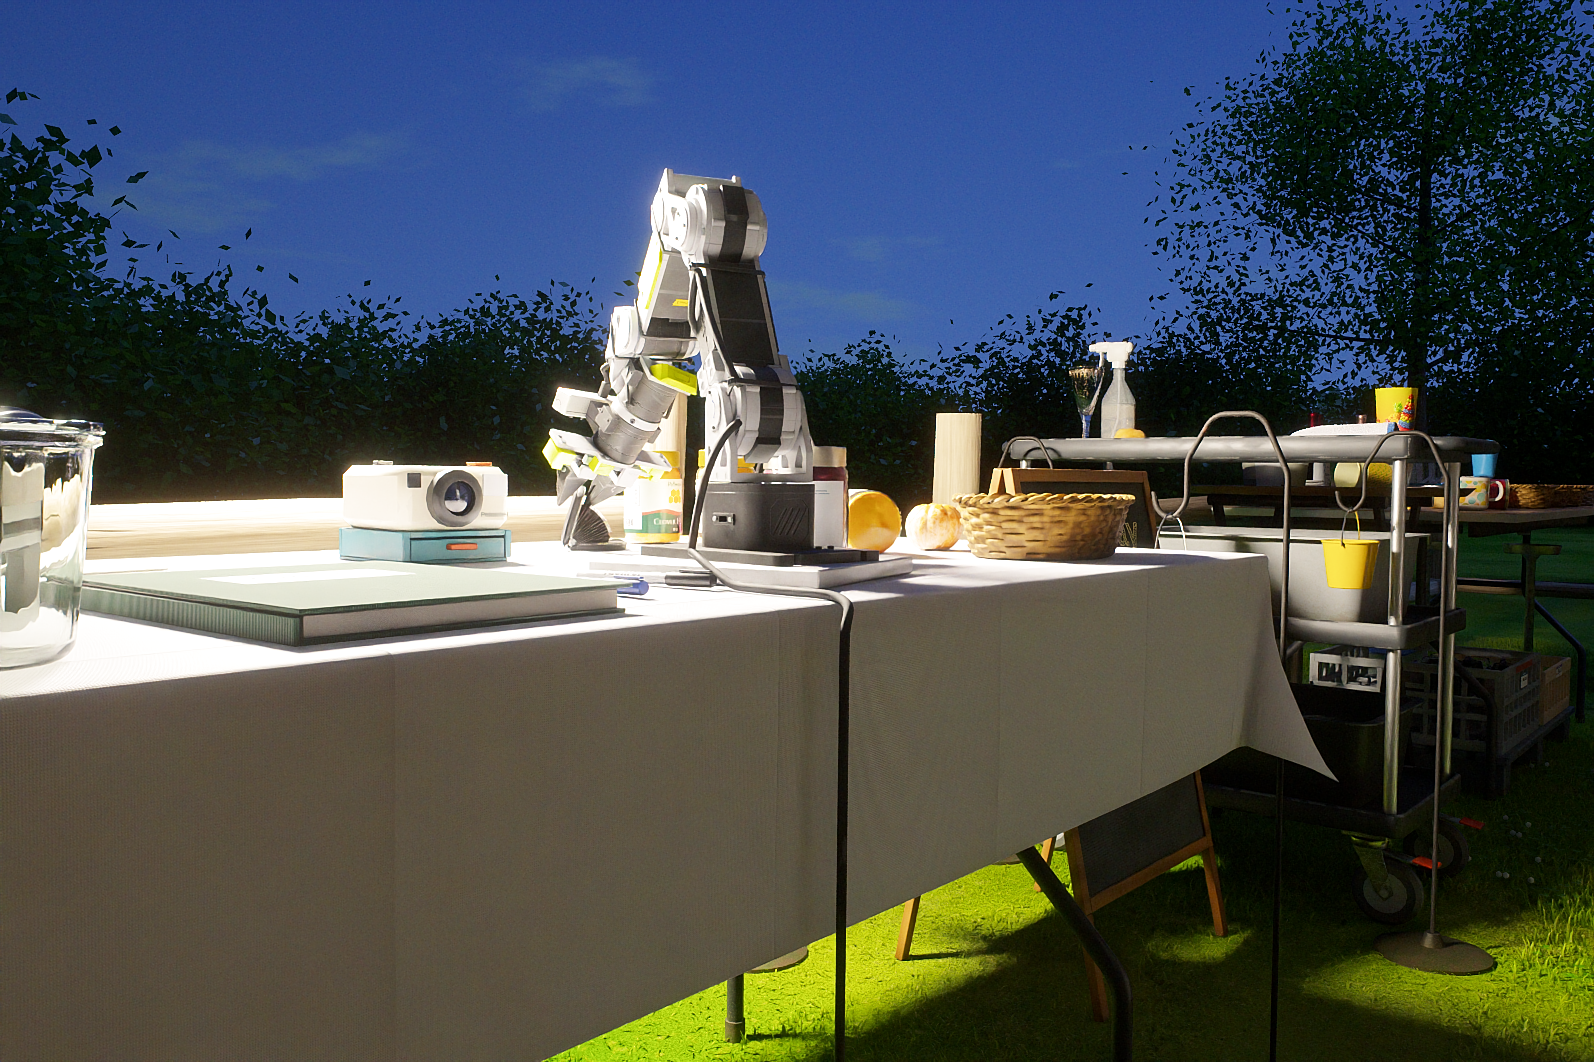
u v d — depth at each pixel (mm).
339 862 599
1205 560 1406
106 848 518
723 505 1086
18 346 13469
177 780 539
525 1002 687
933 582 1066
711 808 795
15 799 491
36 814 497
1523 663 3523
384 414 20888
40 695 499
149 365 13573
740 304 1150
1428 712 3463
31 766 495
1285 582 1633
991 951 2214
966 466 2881
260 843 568
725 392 1088
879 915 2390
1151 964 2163
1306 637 2406
